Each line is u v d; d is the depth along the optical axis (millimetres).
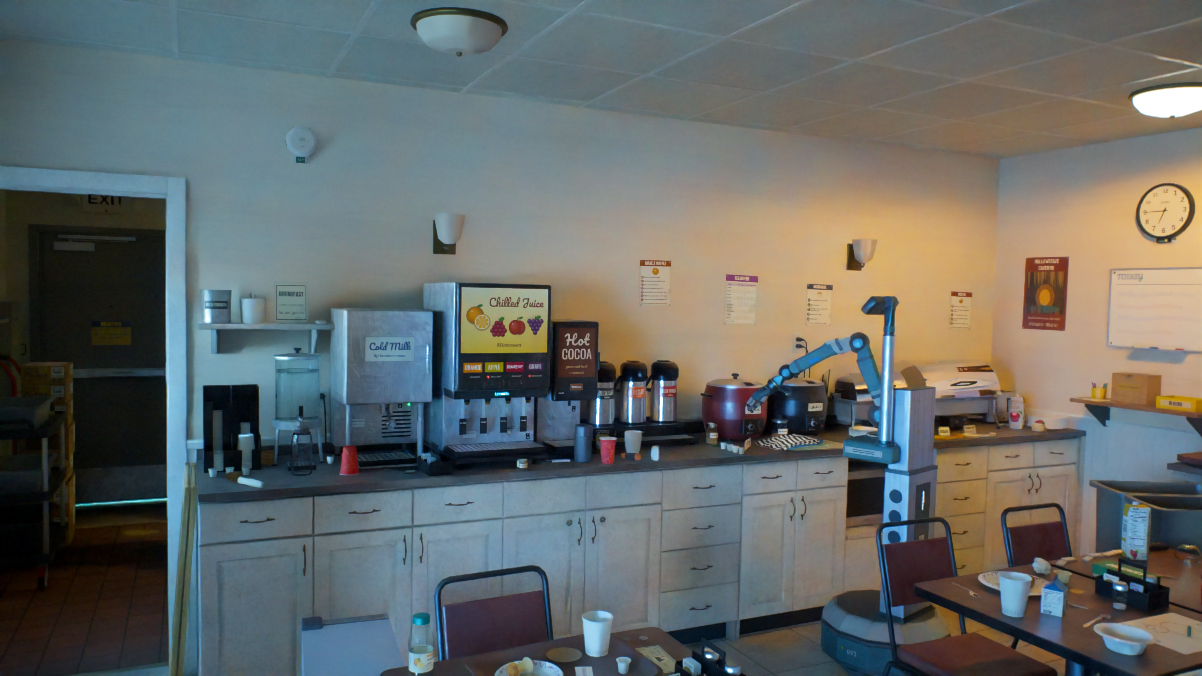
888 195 5269
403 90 4001
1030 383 5454
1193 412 4369
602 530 3817
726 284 4806
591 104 4308
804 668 3876
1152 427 4745
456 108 4111
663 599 3967
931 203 5421
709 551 4059
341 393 3590
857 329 5224
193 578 3733
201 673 3150
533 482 3662
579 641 2228
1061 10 2787
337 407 3751
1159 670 2139
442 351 3741
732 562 4119
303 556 3280
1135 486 3819
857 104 4185
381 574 3411
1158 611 2557
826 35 3108
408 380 3614
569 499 3738
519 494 3639
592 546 3798
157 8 2951
